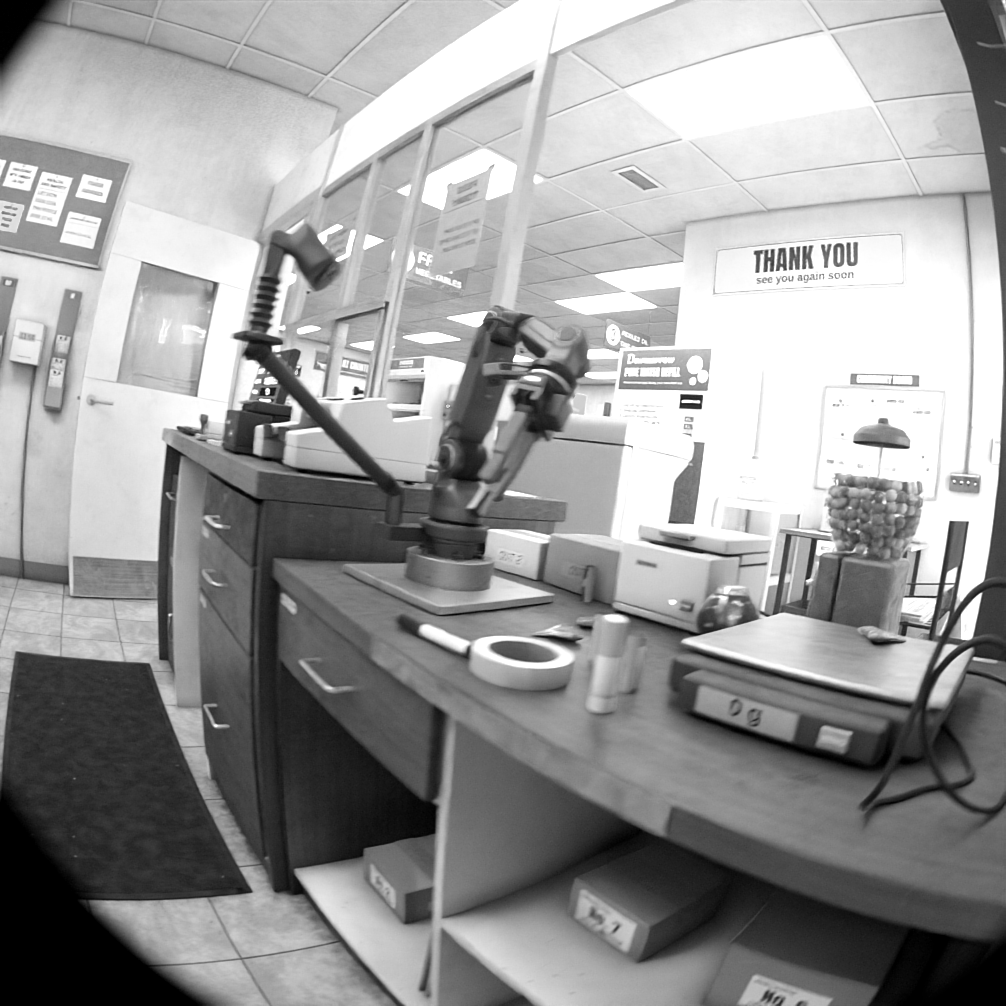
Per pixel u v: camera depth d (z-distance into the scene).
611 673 0.556
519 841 0.689
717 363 3.585
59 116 2.020
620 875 0.655
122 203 2.443
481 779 0.640
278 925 0.817
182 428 1.882
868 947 0.406
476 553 1.004
